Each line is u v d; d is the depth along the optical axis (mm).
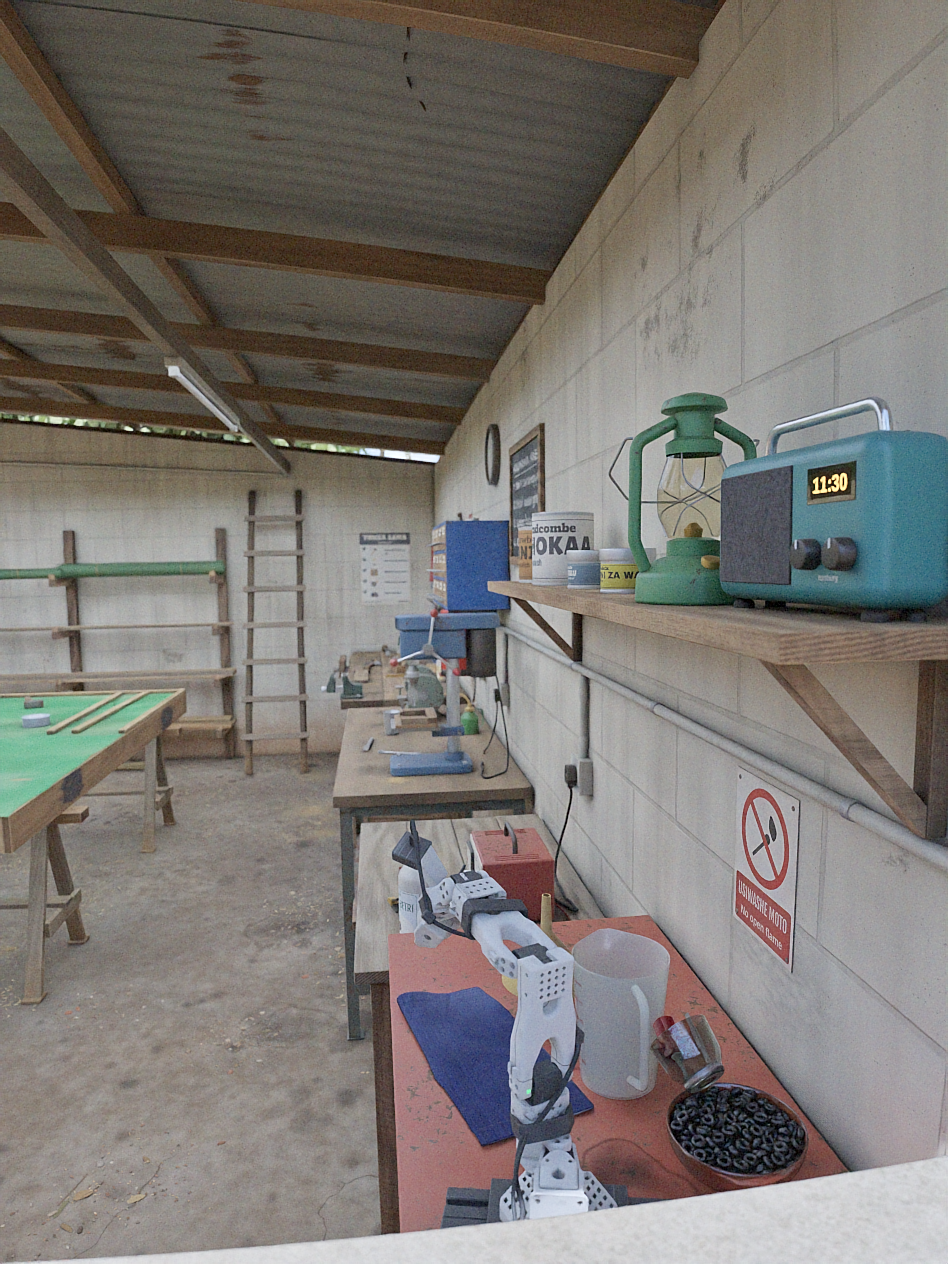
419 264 2226
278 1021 2761
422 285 2246
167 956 3228
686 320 1266
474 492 4015
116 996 2914
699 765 1270
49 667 6380
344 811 2573
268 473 6440
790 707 980
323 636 6647
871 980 818
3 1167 2031
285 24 1371
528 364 2556
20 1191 1949
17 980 3015
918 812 697
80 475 6269
